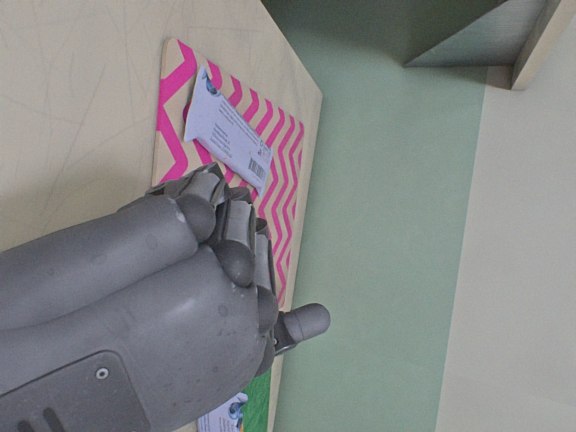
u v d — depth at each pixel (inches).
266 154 15.35
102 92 8.50
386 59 22.83
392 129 22.44
